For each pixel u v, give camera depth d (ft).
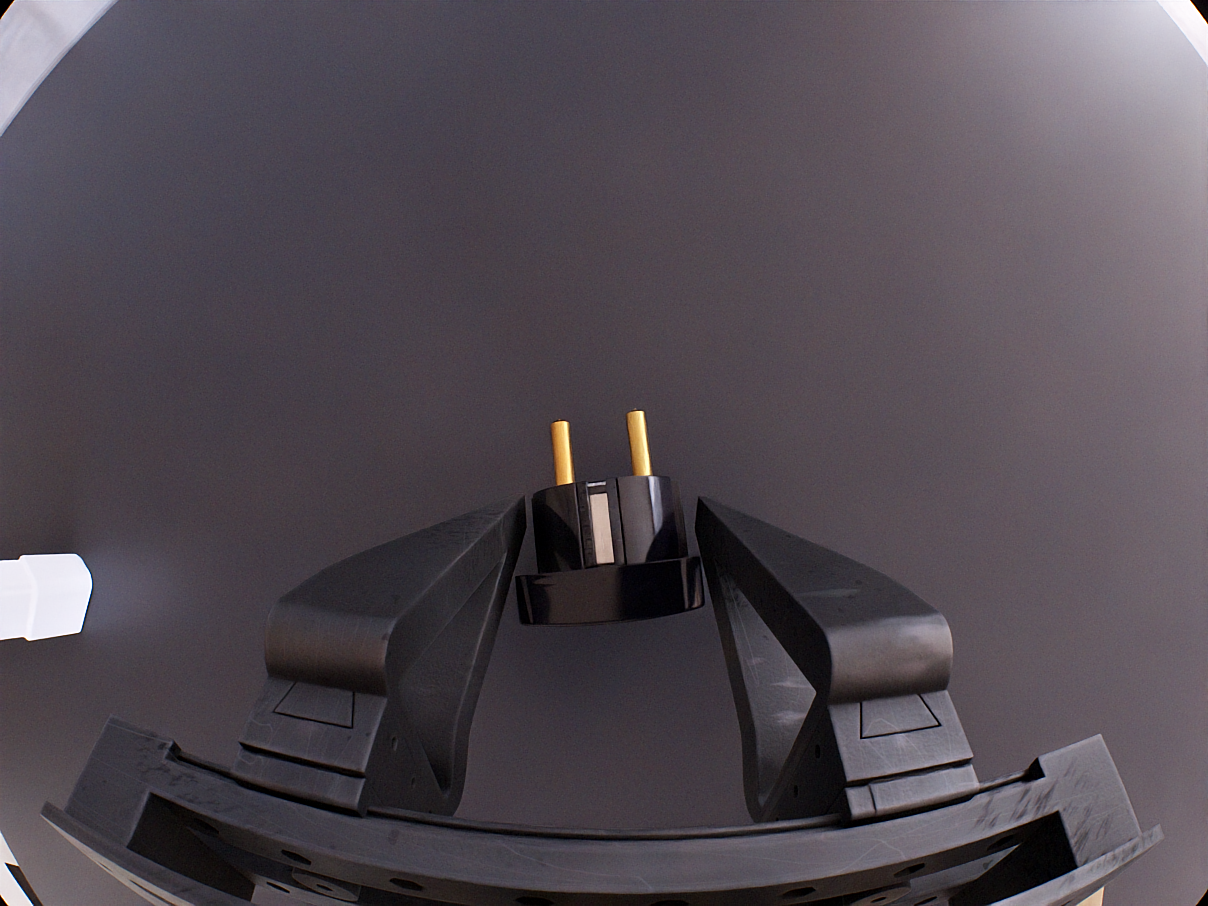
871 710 0.221
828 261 0.530
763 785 0.309
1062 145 0.506
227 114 0.636
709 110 0.555
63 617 0.549
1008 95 0.519
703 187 0.548
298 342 0.583
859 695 0.225
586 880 0.167
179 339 0.607
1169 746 0.424
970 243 0.514
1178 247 0.475
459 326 0.563
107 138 0.685
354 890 0.193
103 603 0.597
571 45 0.580
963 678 0.483
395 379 0.566
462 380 0.558
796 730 0.320
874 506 0.508
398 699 0.241
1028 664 0.474
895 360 0.516
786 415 0.524
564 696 0.525
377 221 0.584
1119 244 0.490
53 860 0.602
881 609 0.247
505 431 0.549
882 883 0.175
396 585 0.275
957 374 0.508
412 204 0.581
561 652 0.528
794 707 0.330
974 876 0.201
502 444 0.549
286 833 0.168
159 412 0.602
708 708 0.510
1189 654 0.435
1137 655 0.452
